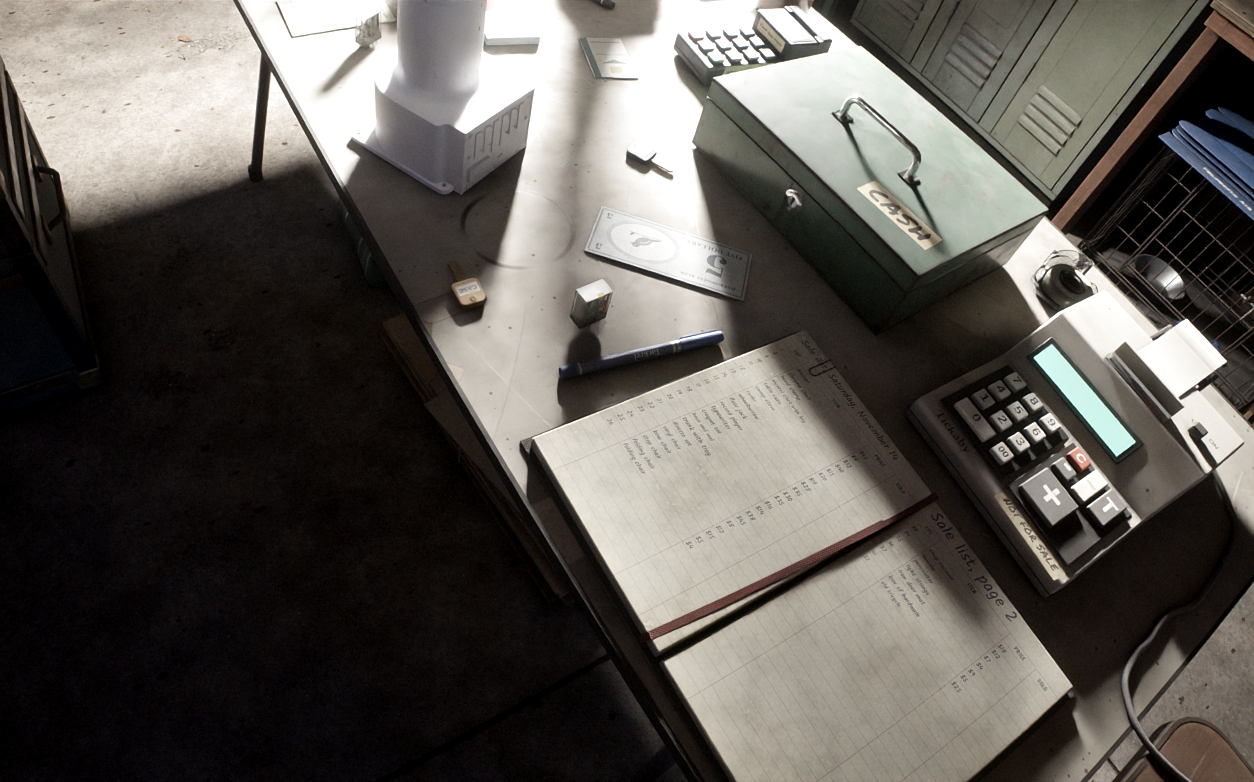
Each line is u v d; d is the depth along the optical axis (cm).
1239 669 146.7
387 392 147.0
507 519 131.9
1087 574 64.4
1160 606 63.9
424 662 120.6
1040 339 71.8
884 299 72.4
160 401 136.4
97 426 131.1
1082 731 55.9
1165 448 65.1
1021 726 54.1
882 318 73.5
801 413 66.4
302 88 80.7
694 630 53.9
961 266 74.3
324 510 131.5
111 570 117.9
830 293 77.6
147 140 172.4
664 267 74.8
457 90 71.6
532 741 116.9
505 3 94.9
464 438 134.9
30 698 104.7
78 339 124.3
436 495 137.3
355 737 112.1
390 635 121.9
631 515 58.1
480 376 64.3
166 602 117.1
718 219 80.5
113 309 145.2
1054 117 203.9
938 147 80.7
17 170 113.9
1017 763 53.7
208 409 137.6
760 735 50.8
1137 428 66.5
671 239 77.2
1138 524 64.4
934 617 58.1
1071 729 55.9
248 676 113.7
